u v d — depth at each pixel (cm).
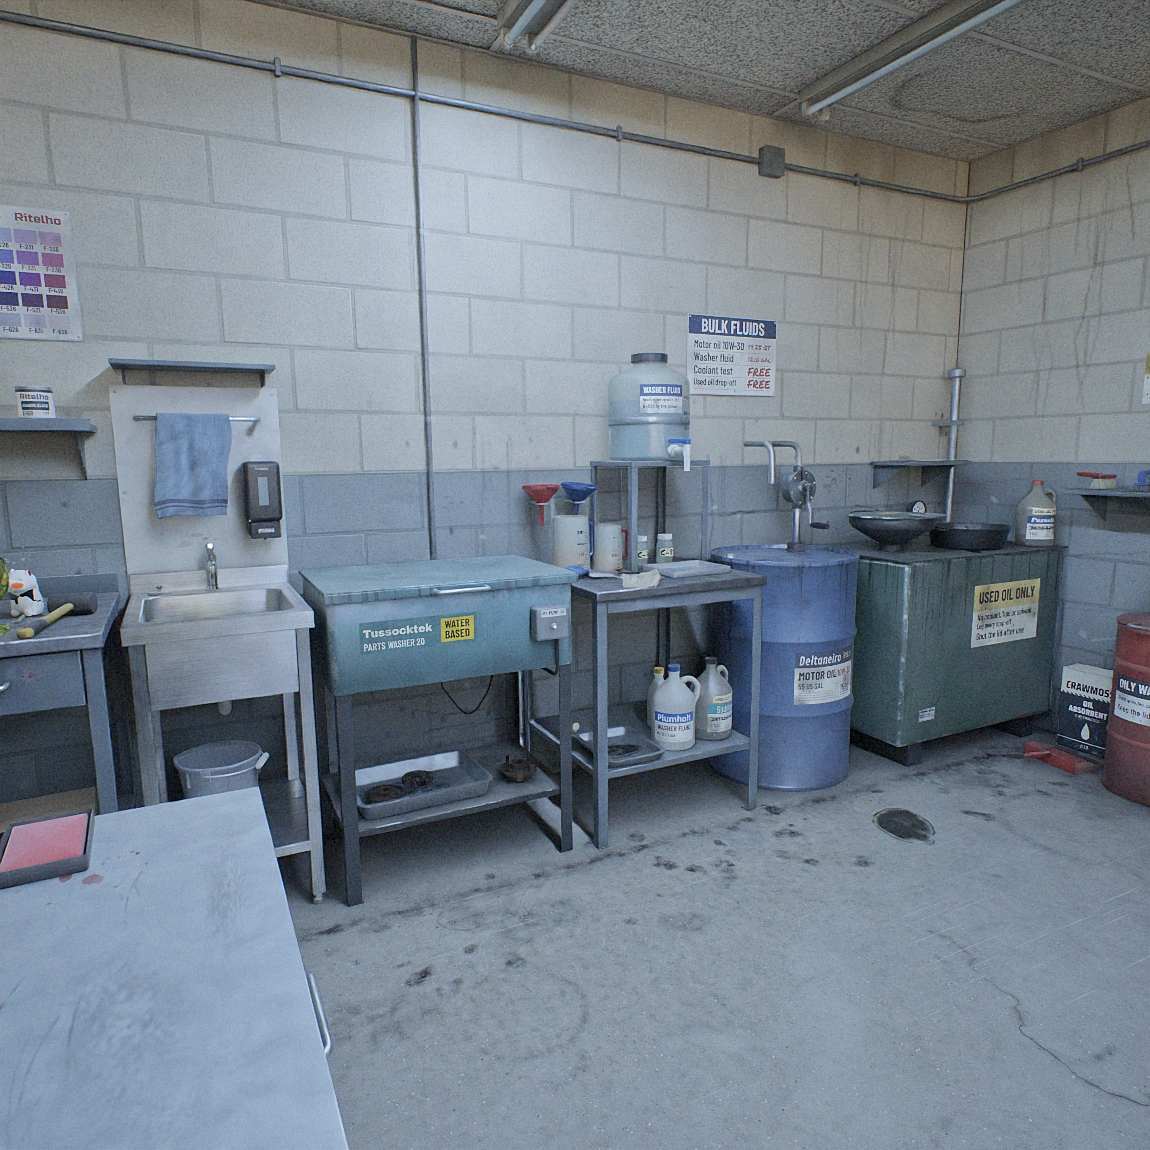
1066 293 343.9
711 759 327.7
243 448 254.3
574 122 287.0
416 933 216.0
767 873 245.0
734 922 219.7
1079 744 339.8
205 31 234.8
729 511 344.4
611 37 262.3
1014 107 318.0
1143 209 314.6
